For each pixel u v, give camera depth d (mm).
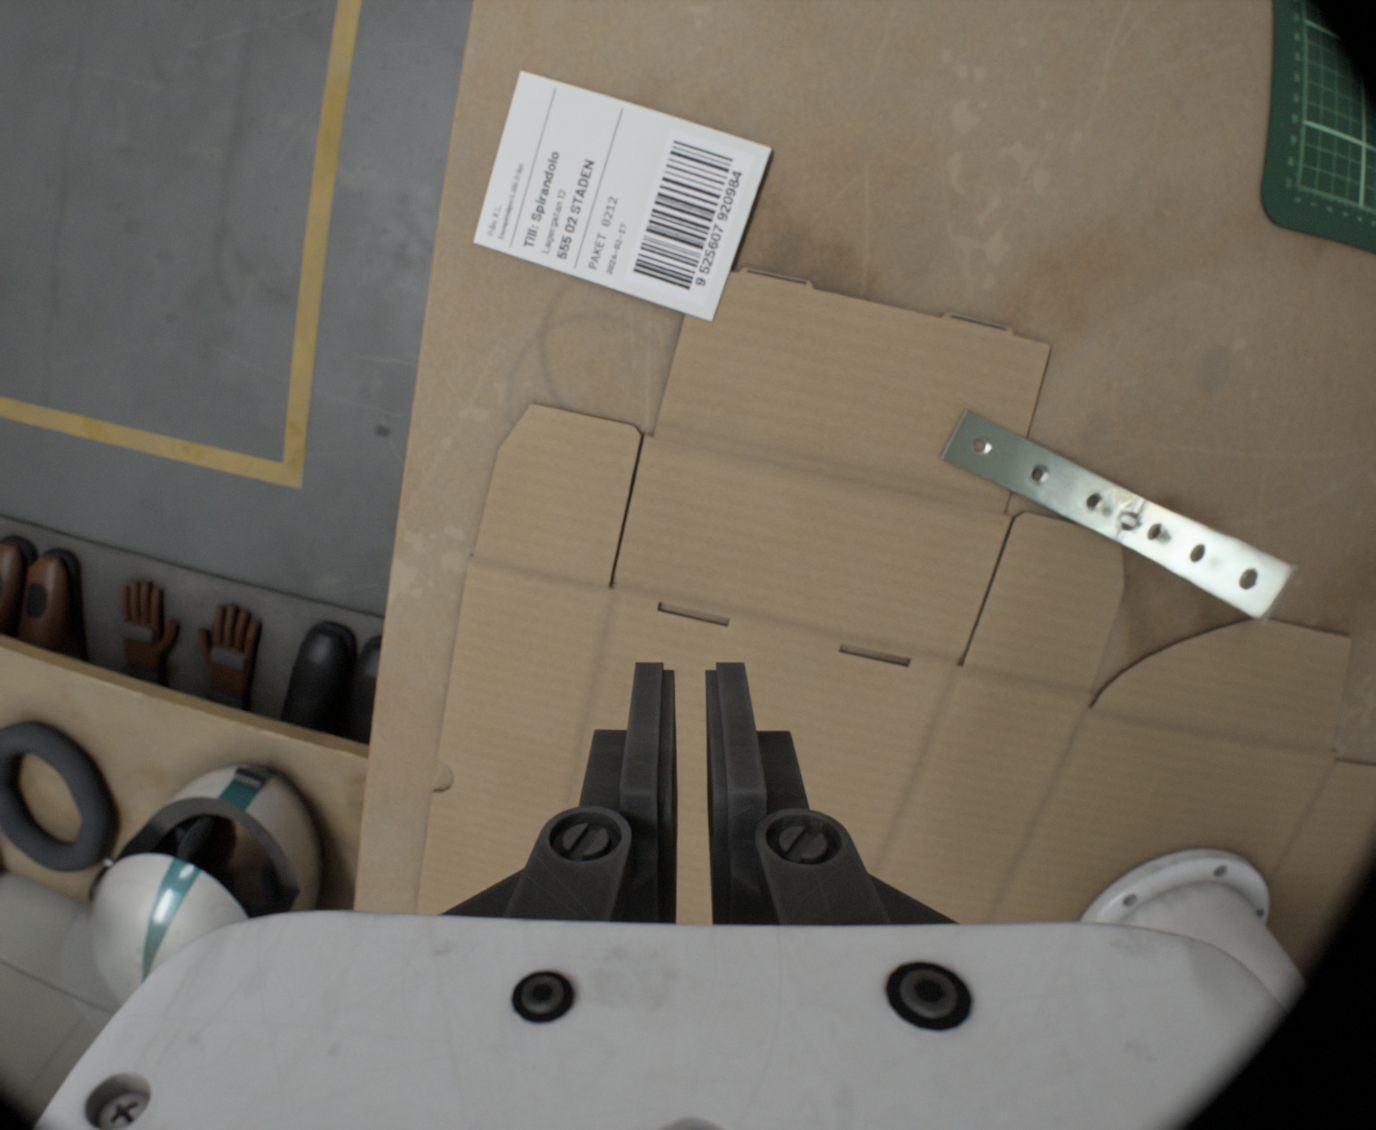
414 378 1276
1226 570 264
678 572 361
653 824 99
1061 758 366
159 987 56
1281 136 285
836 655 363
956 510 341
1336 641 336
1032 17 289
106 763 993
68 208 1262
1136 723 357
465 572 375
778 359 332
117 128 1218
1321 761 352
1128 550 339
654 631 370
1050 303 317
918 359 326
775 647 365
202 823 940
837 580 354
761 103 310
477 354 348
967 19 293
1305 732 349
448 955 59
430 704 396
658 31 307
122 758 987
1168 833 370
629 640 372
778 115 310
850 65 302
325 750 945
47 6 1174
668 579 362
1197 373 317
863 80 303
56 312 1312
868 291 324
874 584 353
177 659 1460
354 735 1321
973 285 319
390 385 1283
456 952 59
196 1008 54
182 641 1448
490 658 382
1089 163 301
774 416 338
